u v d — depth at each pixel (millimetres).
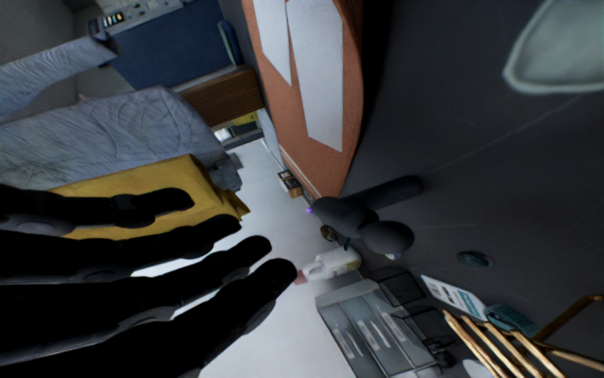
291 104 406
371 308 514
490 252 181
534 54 96
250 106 604
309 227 899
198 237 113
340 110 260
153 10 1202
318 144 399
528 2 89
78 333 55
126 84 1791
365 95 211
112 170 424
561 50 88
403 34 144
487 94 120
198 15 1241
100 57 248
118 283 76
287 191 898
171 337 57
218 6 1232
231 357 739
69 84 1908
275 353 719
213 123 618
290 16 244
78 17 2946
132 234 423
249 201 1017
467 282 232
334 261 589
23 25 1780
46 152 369
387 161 240
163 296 79
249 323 75
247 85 538
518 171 128
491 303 216
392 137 210
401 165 222
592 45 81
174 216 336
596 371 155
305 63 273
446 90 139
